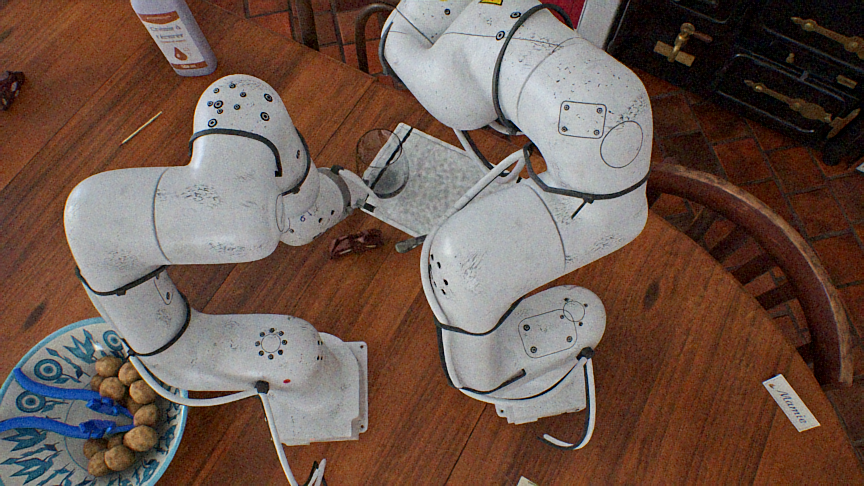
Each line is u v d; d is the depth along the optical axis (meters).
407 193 0.946
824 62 1.526
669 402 0.809
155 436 0.707
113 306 0.480
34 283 0.893
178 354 0.555
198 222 0.421
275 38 1.092
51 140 1.004
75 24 1.115
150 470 0.701
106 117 1.022
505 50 0.410
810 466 0.770
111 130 1.010
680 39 1.662
